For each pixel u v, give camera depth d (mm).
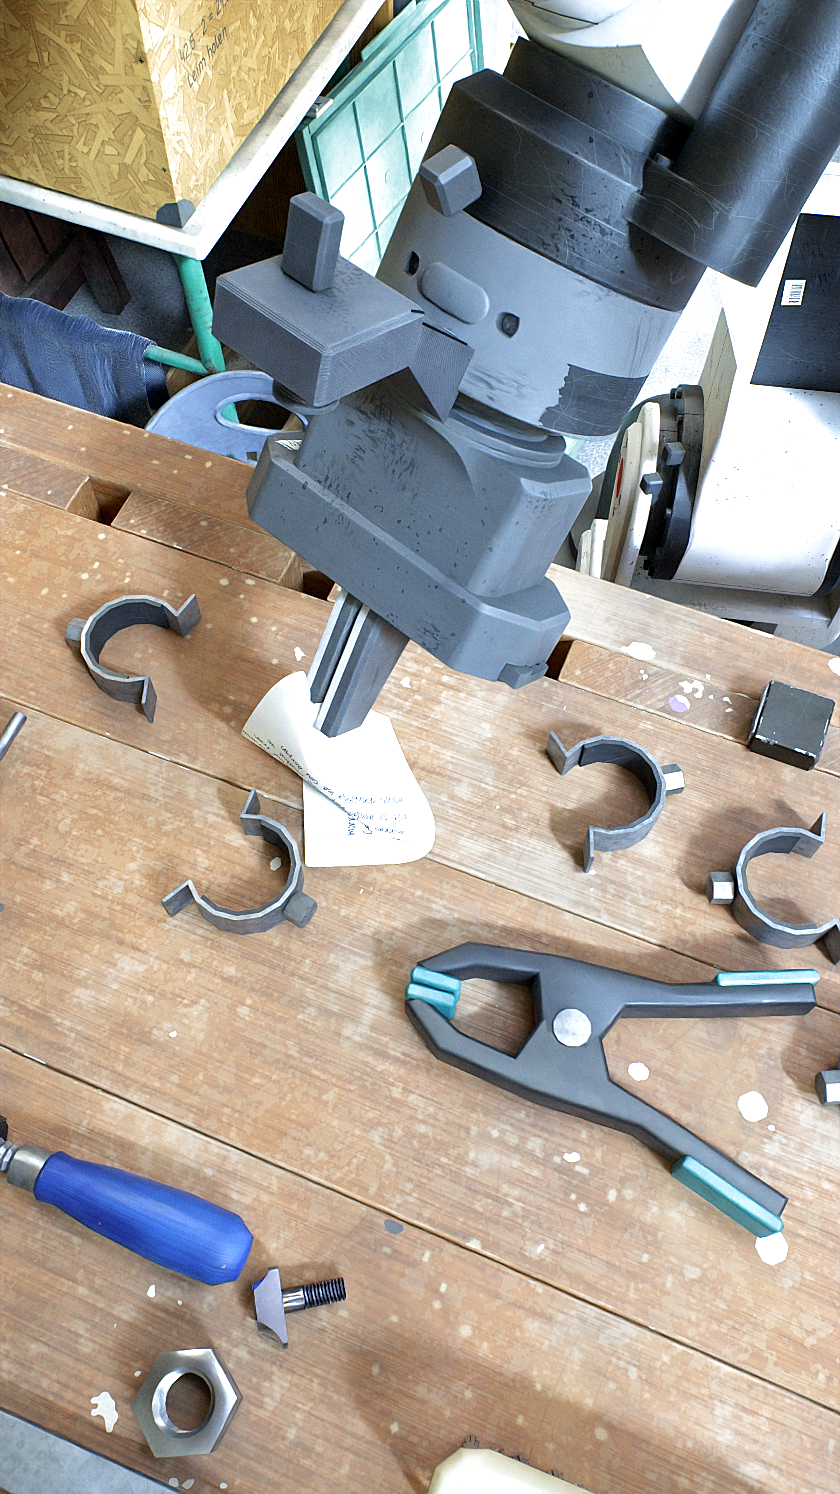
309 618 548
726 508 807
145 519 574
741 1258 424
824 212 637
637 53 287
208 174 1136
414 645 542
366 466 373
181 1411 401
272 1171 436
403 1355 409
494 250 314
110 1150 440
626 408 355
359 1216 429
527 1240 426
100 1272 421
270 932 478
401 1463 394
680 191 296
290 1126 444
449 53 1518
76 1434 398
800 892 488
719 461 777
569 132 301
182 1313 415
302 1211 430
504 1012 464
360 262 1527
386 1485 392
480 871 491
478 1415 401
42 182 1144
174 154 1068
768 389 787
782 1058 456
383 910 483
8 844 495
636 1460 395
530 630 370
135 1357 408
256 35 1133
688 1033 460
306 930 479
